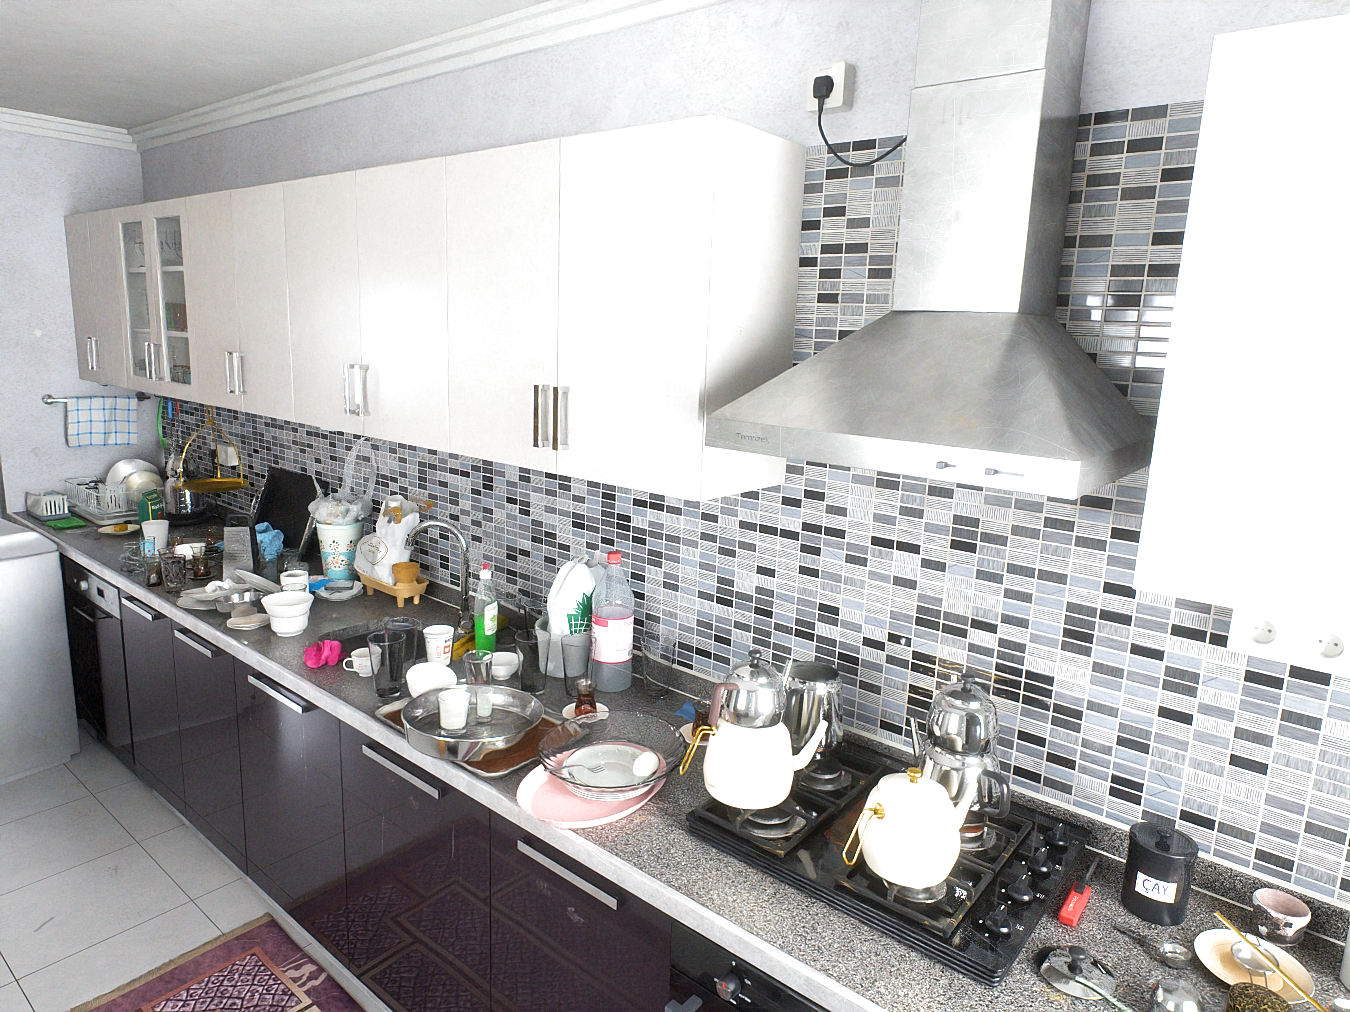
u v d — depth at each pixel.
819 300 1.820
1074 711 1.589
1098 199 1.458
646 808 1.657
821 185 1.784
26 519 3.683
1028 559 1.608
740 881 1.448
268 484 3.446
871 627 1.838
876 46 1.671
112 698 3.271
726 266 1.646
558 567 2.462
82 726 3.745
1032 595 1.612
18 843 2.924
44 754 3.355
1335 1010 1.131
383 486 2.999
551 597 2.223
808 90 1.729
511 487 2.552
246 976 2.371
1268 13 1.281
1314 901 1.370
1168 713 1.488
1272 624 1.339
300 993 2.319
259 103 3.126
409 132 2.652
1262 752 1.405
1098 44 1.429
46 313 3.784
